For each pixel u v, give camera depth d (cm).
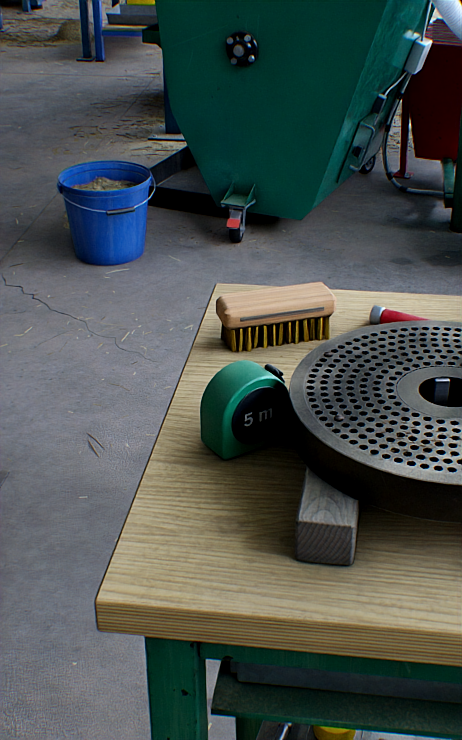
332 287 332.2
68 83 553.6
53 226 378.3
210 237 368.6
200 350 108.9
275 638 75.3
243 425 90.2
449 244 362.1
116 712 182.0
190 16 343.8
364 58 325.7
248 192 363.7
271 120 348.1
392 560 79.7
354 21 321.9
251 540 81.8
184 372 104.9
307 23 328.4
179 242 363.8
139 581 77.7
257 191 362.1
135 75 567.7
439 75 397.7
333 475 80.5
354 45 325.2
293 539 81.9
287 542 81.6
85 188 350.3
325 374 89.1
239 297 108.1
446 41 392.1
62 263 349.5
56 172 429.7
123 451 252.2
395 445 79.6
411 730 87.5
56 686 187.3
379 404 84.8
